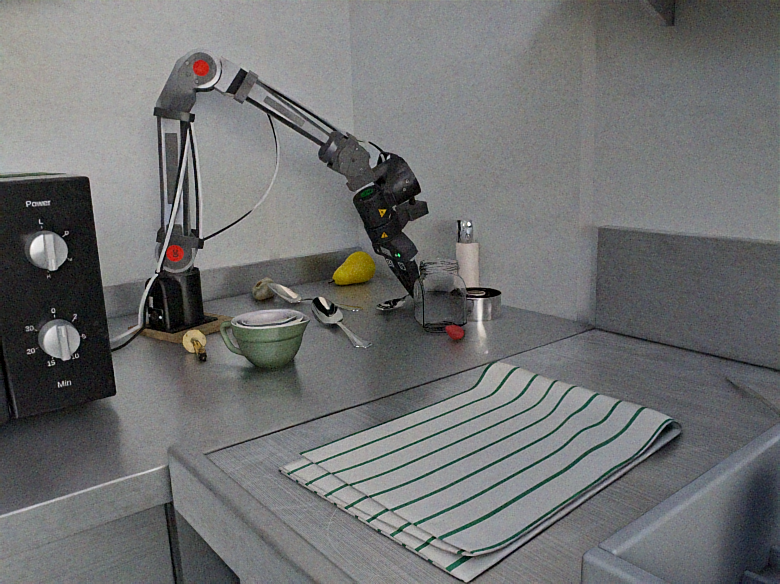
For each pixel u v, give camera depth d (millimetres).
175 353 975
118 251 1208
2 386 694
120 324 1149
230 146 1312
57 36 1090
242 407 765
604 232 989
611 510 528
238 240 1354
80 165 1145
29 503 563
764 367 834
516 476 576
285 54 1355
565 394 716
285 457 639
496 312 1104
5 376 706
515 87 1112
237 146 1321
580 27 995
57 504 572
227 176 1318
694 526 361
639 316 965
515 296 1188
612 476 578
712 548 382
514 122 1126
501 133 1152
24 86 1071
